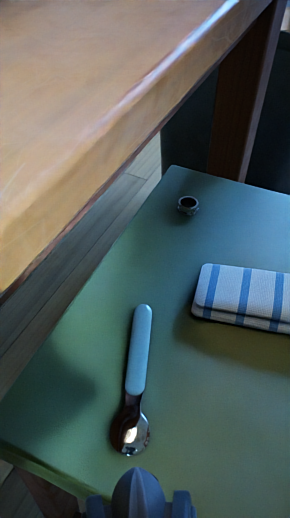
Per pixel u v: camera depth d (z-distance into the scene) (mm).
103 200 1222
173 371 397
